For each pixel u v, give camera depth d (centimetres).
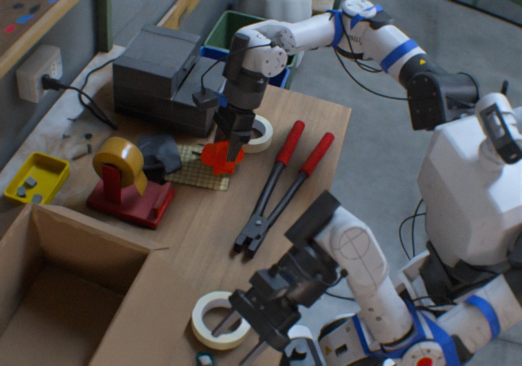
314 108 156.9
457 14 397.4
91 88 152.5
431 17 386.6
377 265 85.3
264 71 117.3
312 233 87.2
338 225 84.6
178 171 135.1
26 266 103.7
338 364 138.2
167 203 126.4
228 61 118.3
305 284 85.2
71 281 110.8
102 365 81.3
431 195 108.0
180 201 129.3
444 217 104.6
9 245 95.0
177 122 142.7
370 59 130.9
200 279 116.0
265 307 87.5
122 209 123.3
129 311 88.2
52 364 97.8
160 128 144.7
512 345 212.1
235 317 91.2
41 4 89.5
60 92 149.8
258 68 117.7
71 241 102.7
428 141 292.4
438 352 87.9
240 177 136.4
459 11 401.5
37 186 126.6
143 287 91.7
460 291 123.4
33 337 100.9
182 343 105.6
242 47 116.2
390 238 245.4
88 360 99.7
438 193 104.5
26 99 128.8
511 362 206.4
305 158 143.2
